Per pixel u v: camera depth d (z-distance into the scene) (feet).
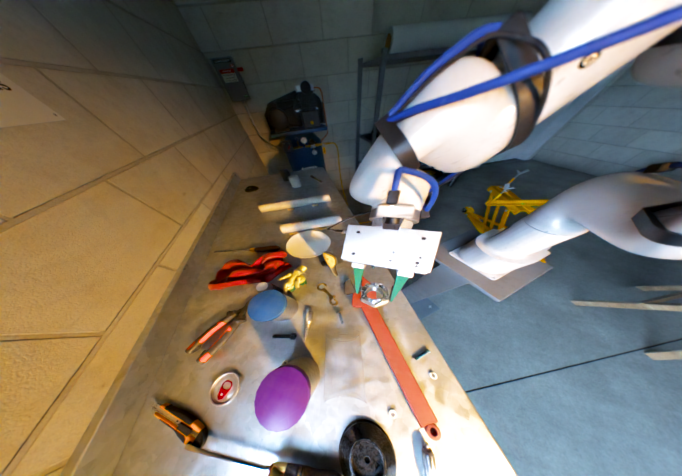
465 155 0.496
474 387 2.684
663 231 0.471
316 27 3.701
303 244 1.768
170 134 1.910
